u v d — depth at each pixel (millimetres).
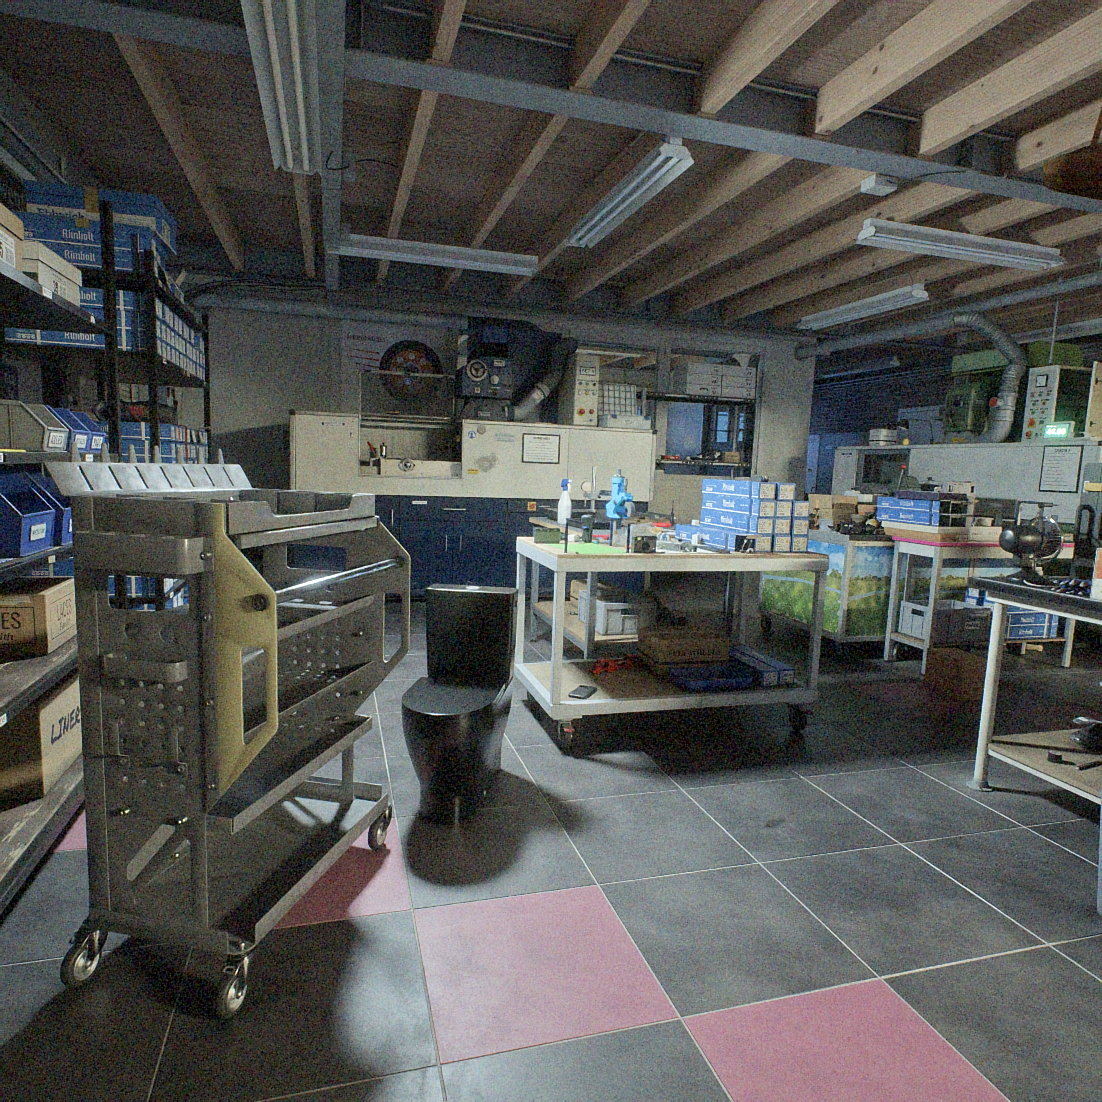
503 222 5478
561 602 2839
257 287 6672
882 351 9719
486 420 5739
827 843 2266
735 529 3306
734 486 3313
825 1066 1408
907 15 2854
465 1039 1441
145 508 1439
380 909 1847
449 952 1695
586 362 6089
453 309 7140
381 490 5580
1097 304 6979
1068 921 1908
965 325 6159
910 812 2499
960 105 3381
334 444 5439
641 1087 1344
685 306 7335
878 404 11003
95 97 3773
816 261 6166
